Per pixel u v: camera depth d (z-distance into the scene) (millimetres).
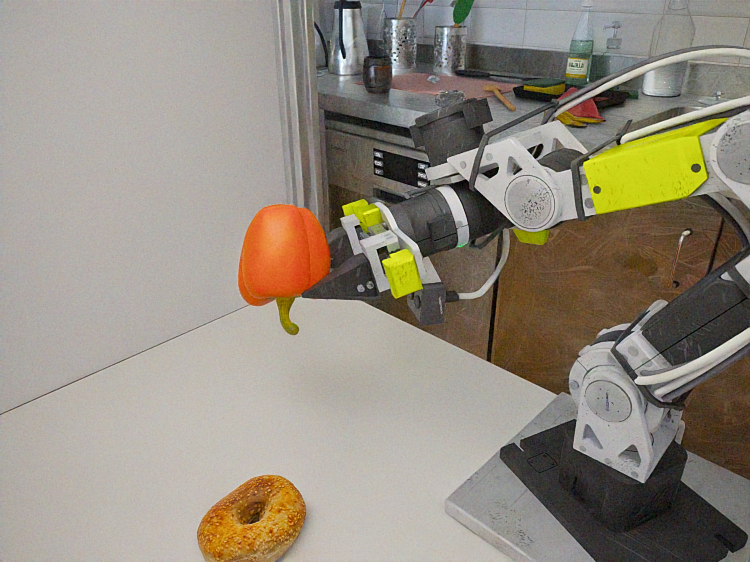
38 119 623
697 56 480
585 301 1239
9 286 654
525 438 608
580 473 524
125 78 673
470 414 682
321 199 897
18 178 627
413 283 460
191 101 739
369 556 518
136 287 766
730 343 386
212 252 833
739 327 393
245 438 651
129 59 670
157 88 703
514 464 576
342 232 561
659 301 570
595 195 426
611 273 1175
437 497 575
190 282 823
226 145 795
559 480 554
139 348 797
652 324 436
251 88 795
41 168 640
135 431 663
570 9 1679
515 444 600
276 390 725
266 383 737
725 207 444
